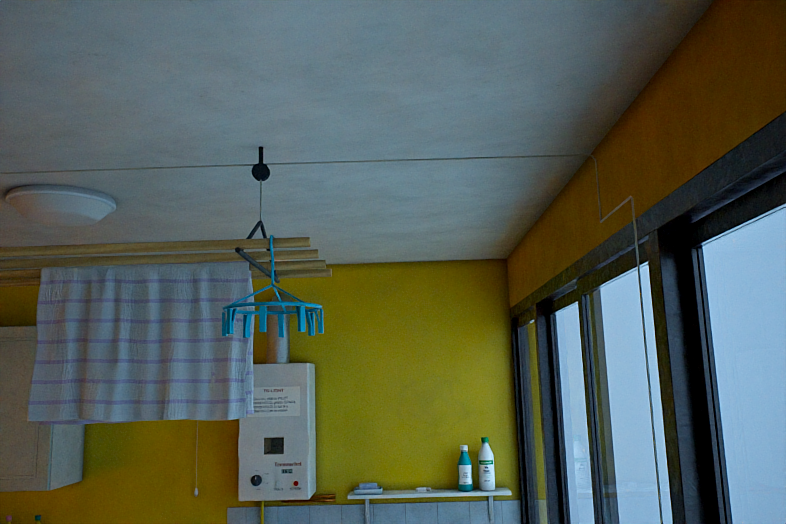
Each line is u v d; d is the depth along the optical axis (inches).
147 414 66.19
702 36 45.56
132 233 104.16
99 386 66.18
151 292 67.90
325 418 130.95
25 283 74.44
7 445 119.10
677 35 48.11
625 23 46.26
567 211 84.27
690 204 48.30
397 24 45.54
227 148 68.26
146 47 47.63
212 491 129.13
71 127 61.66
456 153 71.76
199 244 57.70
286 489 120.46
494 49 49.37
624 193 62.52
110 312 67.89
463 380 131.56
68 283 68.55
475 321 133.44
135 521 128.53
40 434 119.29
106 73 51.36
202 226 100.95
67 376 67.03
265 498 120.29
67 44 46.90
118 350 66.81
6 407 120.22
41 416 66.44
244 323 59.63
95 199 81.61
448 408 130.73
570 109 60.85
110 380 66.24
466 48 49.10
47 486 117.77
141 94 55.19
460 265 135.39
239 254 58.04
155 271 68.53
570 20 45.66
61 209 80.05
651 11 44.83
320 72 52.22
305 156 71.33
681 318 53.59
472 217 100.22
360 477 128.94
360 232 108.03
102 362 66.89
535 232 105.00
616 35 47.86
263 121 61.56
